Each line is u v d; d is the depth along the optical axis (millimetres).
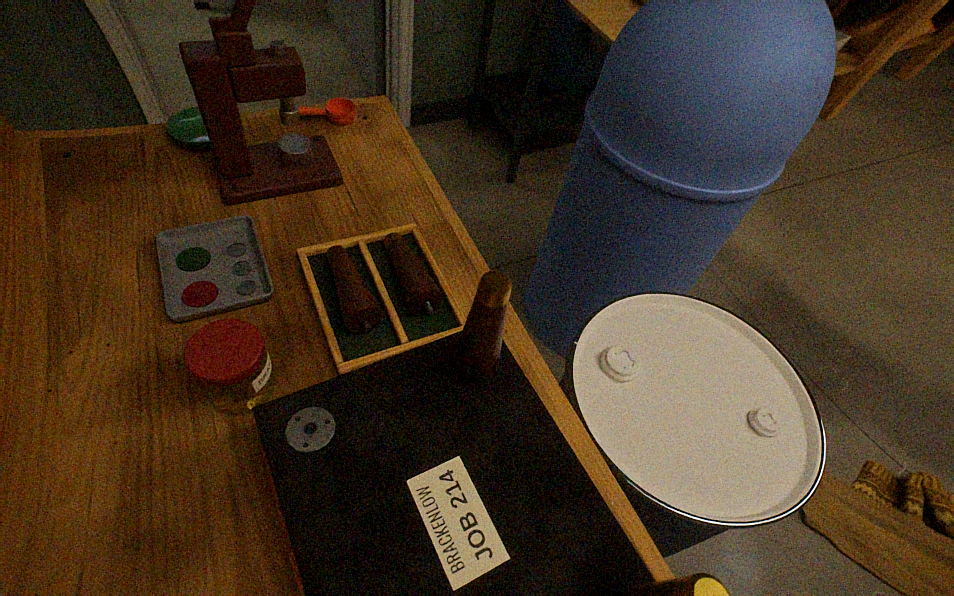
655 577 514
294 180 769
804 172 2506
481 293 416
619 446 776
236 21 614
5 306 586
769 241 2167
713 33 951
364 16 2211
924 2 2468
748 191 1104
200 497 508
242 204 753
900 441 1655
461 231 776
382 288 671
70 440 529
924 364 1856
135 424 544
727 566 1356
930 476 1544
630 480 736
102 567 470
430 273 712
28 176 734
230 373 498
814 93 990
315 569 391
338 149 856
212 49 629
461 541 415
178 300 636
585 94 2200
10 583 465
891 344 1896
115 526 487
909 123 2851
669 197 1122
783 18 943
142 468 518
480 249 1941
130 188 745
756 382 871
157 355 593
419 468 446
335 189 797
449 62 2208
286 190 765
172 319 611
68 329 601
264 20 2760
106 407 551
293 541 401
